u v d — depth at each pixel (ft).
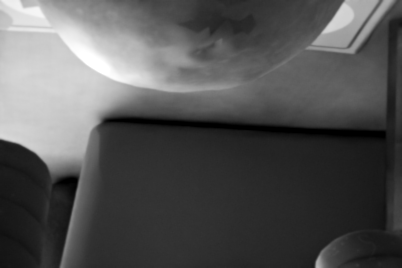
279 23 0.619
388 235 0.504
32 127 1.622
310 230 1.466
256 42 0.625
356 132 1.537
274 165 1.500
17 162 0.443
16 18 1.183
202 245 1.459
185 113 1.499
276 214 1.475
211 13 0.596
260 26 0.614
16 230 0.418
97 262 1.444
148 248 1.456
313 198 1.483
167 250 1.456
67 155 1.778
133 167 1.502
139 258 1.449
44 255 1.853
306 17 0.629
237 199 1.484
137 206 1.480
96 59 0.647
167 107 1.477
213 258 1.452
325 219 1.472
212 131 1.523
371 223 1.470
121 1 0.589
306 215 1.474
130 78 0.653
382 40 1.179
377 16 1.111
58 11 0.624
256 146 1.511
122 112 1.514
